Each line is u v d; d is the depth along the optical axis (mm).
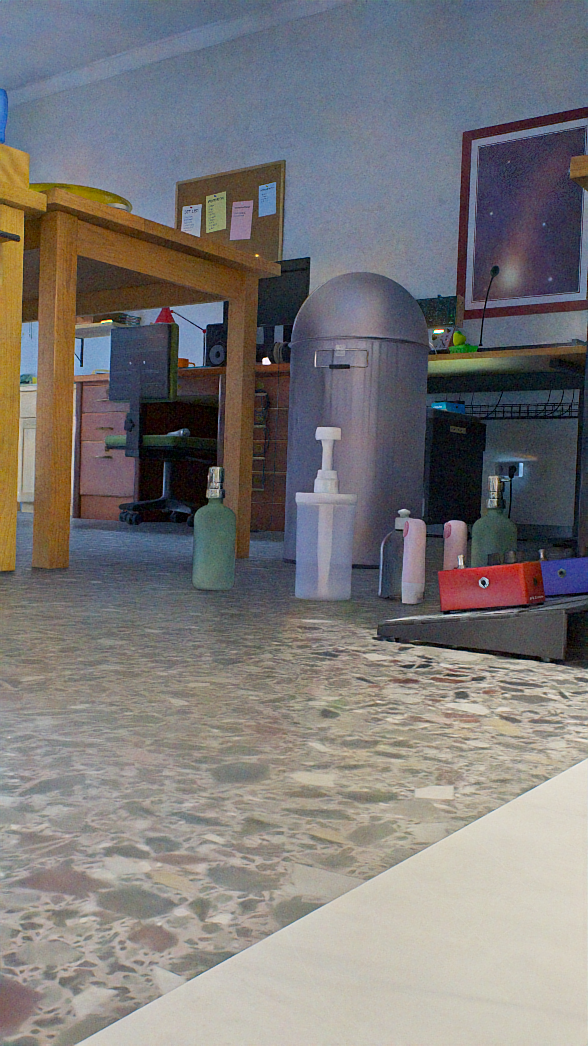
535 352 3740
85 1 5417
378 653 1135
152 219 5999
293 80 5379
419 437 2463
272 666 1027
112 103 6193
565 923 423
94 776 618
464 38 4784
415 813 568
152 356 4533
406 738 742
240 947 394
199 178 5756
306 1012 343
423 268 4921
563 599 1381
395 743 726
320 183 5279
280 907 433
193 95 5800
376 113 5075
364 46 5114
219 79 5684
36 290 2953
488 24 4711
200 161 5772
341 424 2379
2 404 1976
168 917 419
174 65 5886
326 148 5256
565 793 611
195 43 5759
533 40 4581
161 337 4499
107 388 5103
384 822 550
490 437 4716
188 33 5720
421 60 4921
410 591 1647
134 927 409
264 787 607
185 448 4566
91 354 6319
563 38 4497
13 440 2001
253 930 410
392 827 543
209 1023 334
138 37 5826
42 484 2112
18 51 6075
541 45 4558
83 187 2445
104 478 5120
